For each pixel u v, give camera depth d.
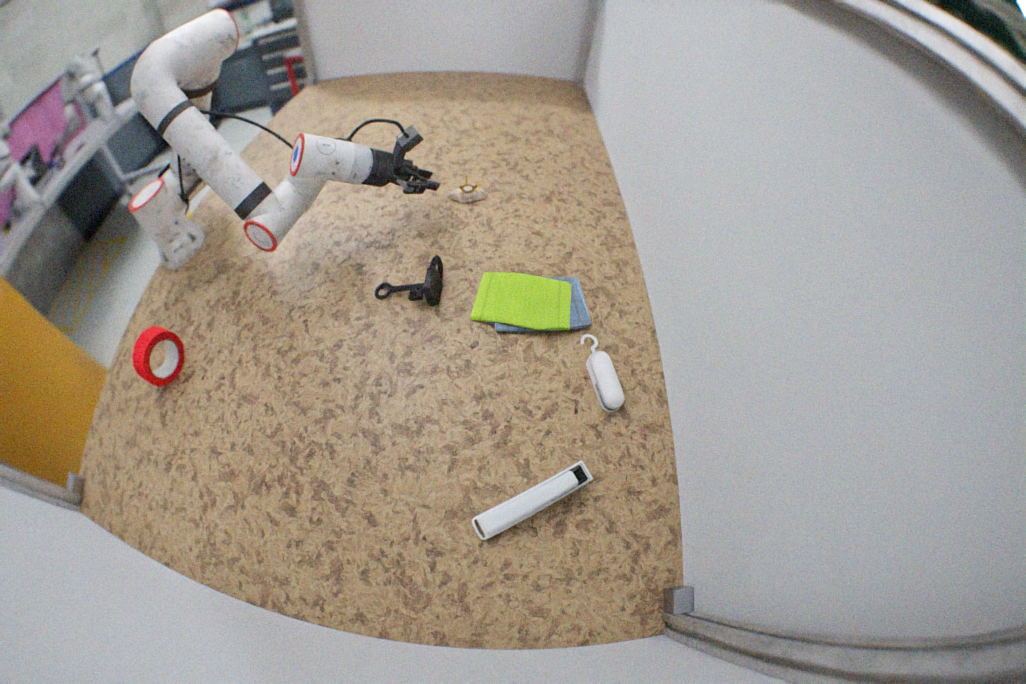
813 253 0.278
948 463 0.113
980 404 0.091
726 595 0.347
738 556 0.348
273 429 0.519
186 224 0.645
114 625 0.122
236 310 0.621
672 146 0.584
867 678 0.096
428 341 0.625
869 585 0.154
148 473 0.434
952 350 0.121
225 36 0.341
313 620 0.385
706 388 0.487
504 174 0.881
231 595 0.374
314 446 0.516
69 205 1.272
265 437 0.510
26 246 0.886
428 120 1.019
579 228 0.799
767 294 0.358
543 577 0.456
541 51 1.201
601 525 0.498
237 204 0.469
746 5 0.277
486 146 0.948
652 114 0.658
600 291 0.712
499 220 0.788
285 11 1.677
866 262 0.209
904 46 0.091
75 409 0.764
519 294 0.669
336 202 0.791
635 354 0.647
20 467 0.400
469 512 0.495
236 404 0.530
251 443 0.502
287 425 0.526
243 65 2.090
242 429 0.510
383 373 0.588
